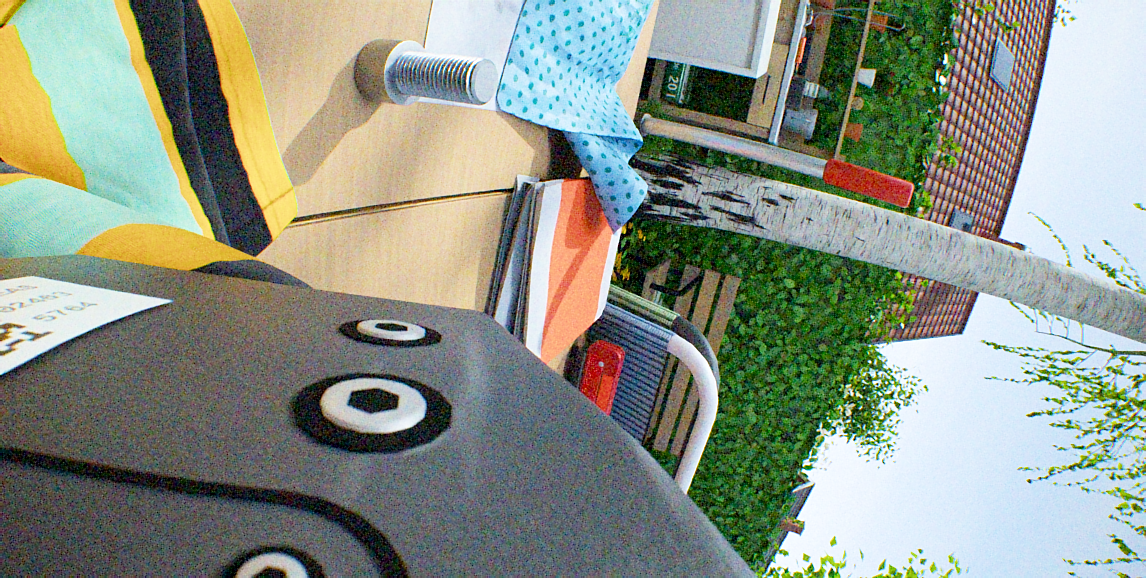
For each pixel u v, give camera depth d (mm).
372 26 193
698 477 3370
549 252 374
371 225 239
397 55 191
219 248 72
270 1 144
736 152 505
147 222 65
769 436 3106
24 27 66
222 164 149
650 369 612
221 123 143
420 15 217
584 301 498
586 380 594
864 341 2701
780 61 1948
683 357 569
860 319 2719
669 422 3047
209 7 118
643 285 2446
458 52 253
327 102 187
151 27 93
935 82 2272
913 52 2246
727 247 2899
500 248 368
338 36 179
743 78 2622
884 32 2254
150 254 60
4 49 63
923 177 2365
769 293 2818
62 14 72
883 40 2294
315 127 186
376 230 243
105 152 94
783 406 3001
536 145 372
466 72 181
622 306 640
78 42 78
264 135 163
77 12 75
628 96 518
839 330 2782
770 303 2908
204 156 141
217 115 140
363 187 225
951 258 1877
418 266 286
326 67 180
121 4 83
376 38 198
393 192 246
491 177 329
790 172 2682
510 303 381
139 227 62
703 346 580
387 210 248
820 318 2780
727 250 2902
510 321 395
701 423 567
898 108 2360
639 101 2238
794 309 2785
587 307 508
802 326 2808
